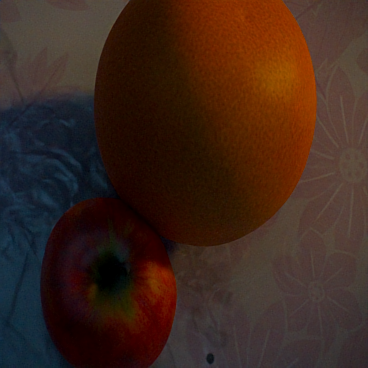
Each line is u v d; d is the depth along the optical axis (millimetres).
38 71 453
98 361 362
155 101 344
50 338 411
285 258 428
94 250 364
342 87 458
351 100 456
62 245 367
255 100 343
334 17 470
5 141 440
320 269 427
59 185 434
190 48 343
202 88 339
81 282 361
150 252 366
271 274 425
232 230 367
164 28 349
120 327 354
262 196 358
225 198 351
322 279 426
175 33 346
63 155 439
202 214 356
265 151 348
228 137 341
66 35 460
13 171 436
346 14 471
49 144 441
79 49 458
